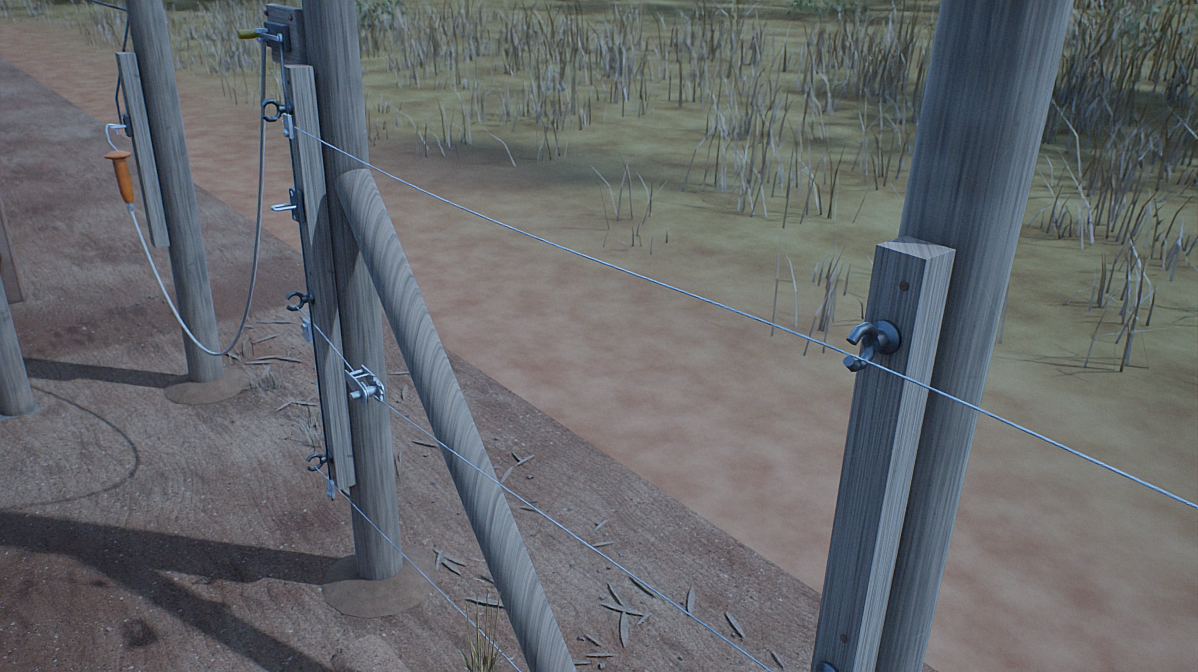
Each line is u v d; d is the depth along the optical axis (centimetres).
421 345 153.6
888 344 69.7
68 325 327.2
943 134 67.5
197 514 223.5
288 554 209.9
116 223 440.7
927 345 70.8
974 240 68.9
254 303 350.7
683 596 199.6
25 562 205.4
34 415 266.8
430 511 226.7
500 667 179.0
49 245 408.4
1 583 198.7
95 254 398.3
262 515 223.6
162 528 217.9
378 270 156.1
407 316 154.4
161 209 258.0
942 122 67.4
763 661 182.2
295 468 243.4
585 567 207.9
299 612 192.3
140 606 192.7
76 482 235.4
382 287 155.9
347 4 151.4
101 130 638.6
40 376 289.9
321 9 149.7
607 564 209.1
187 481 236.8
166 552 209.5
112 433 258.3
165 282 368.8
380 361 178.7
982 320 72.0
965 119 66.0
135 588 197.9
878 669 86.0
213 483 236.1
